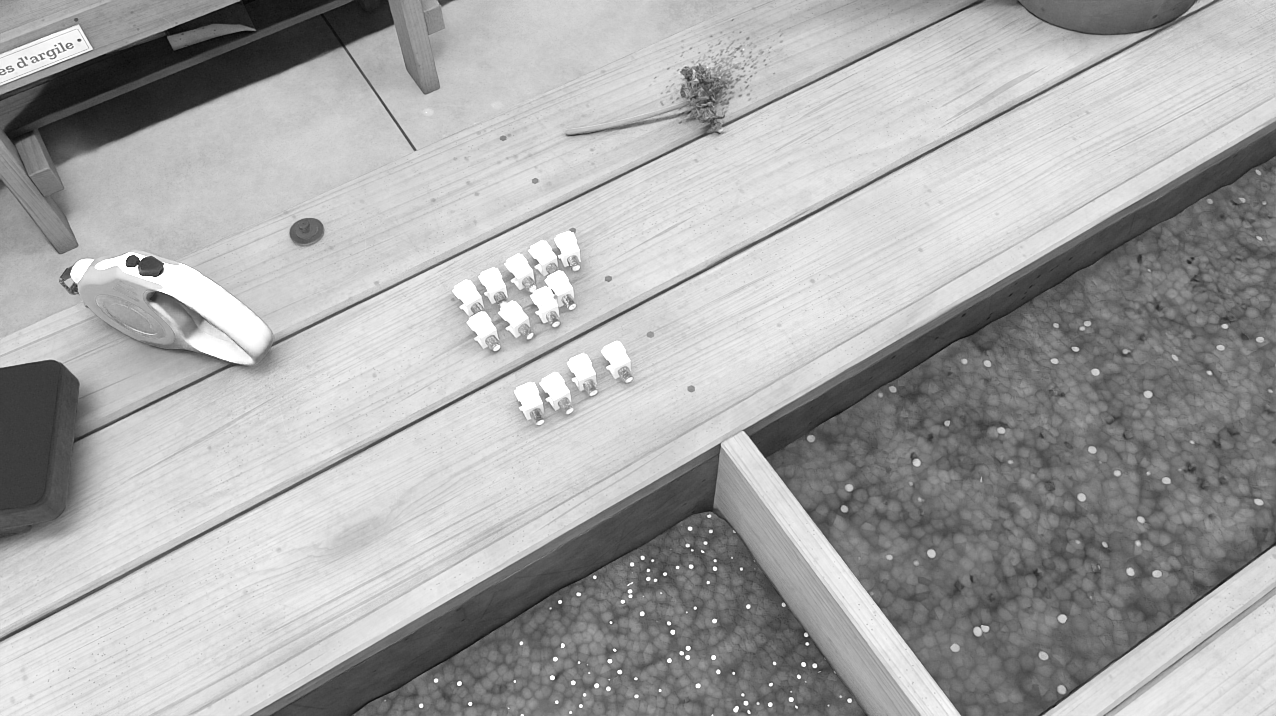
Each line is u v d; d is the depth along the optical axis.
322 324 0.899
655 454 0.823
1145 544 0.867
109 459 0.837
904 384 0.943
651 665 0.849
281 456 0.837
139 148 2.191
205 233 2.079
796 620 0.865
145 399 0.866
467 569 0.777
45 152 1.960
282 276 0.925
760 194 0.967
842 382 0.879
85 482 0.827
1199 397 0.933
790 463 0.901
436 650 0.828
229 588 0.783
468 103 2.248
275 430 0.849
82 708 0.741
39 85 1.988
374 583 0.785
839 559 0.780
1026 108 1.017
